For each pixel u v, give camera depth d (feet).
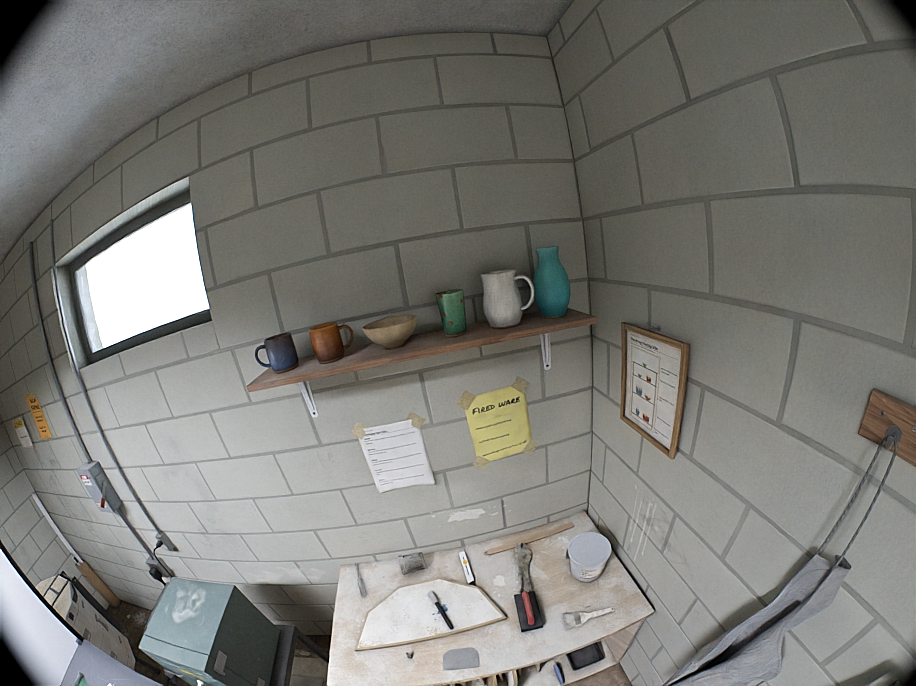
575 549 3.167
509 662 2.256
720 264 1.550
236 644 1.933
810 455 1.020
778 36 0.509
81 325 2.390
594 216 2.841
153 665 2.162
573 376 3.545
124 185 1.899
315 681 2.867
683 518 2.170
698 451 1.988
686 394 2.086
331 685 1.960
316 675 3.011
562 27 2.067
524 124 2.678
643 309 2.452
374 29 1.970
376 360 2.413
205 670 1.300
